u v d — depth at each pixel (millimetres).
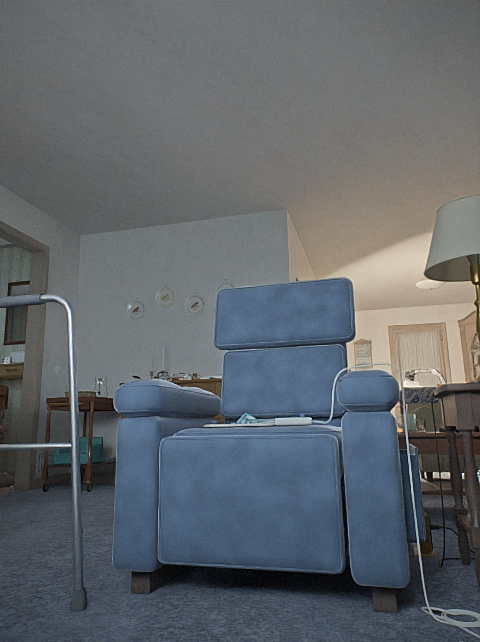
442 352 8247
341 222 4920
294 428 1428
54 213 4608
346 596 1404
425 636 1141
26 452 4178
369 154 3703
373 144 3573
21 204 4290
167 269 4794
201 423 1831
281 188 4195
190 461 1391
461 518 1661
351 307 2032
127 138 3444
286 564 1283
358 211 4676
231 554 1320
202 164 3793
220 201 4414
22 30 2526
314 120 3280
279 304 2095
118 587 1521
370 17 2479
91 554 1930
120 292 4882
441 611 1290
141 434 1472
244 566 1312
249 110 3164
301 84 2937
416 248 5691
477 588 1468
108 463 4158
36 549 2039
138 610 1327
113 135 3407
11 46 2628
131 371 4686
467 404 1490
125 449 1477
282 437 1350
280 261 4505
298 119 3265
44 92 2976
